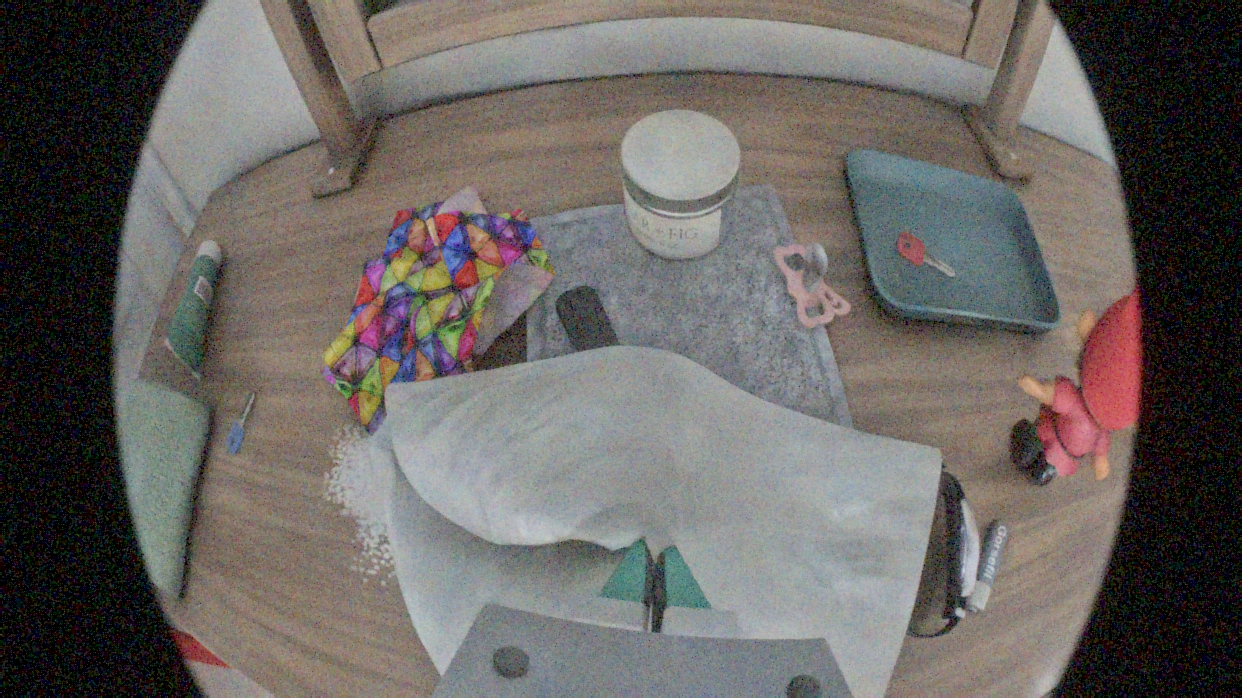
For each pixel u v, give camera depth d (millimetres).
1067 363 239
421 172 374
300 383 292
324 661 205
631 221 296
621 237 311
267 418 282
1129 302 111
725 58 405
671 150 269
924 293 273
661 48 401
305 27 279
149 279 454
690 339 274
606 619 89
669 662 71
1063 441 170
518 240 315
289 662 203
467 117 402
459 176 364
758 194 319
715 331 275
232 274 362
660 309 285
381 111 443
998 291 268
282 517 247
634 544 132
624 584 109
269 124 424
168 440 236
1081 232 292
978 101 380
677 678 67
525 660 65
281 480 259
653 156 268
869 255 268
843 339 269
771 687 64
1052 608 171
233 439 276
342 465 261
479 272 288
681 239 280
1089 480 198
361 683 201
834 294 266
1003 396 239
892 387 252
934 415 241
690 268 296
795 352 264
